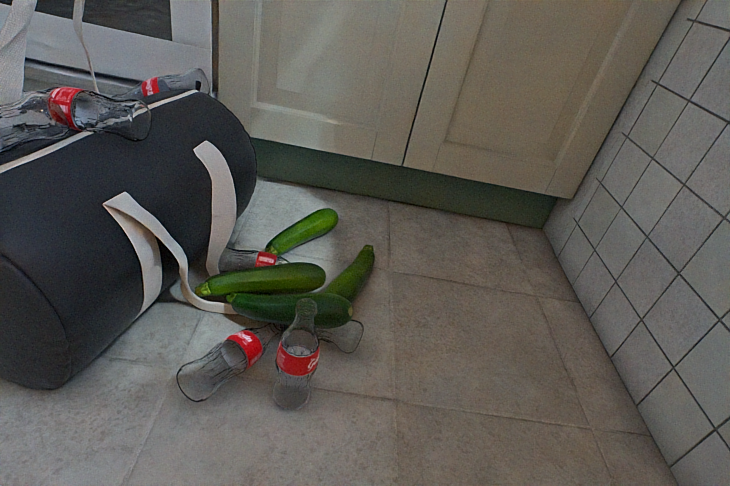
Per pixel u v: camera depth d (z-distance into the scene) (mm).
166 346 627
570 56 832
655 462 630
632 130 837
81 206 492
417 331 750
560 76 854
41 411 520
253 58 851
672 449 624
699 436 586
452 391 662
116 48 826
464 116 909
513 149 950
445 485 543
